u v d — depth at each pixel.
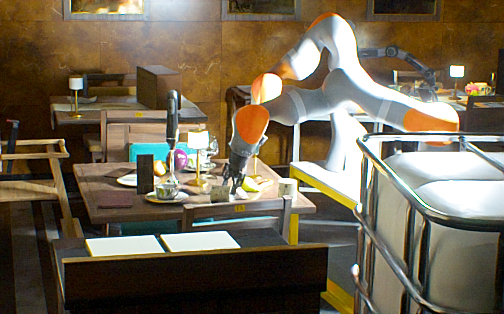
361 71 4.402
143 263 2.236
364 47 7.431
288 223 3.512
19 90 6.840
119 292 2.237
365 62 7.462
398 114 3.784
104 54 6.935
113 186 4.086
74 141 7.024
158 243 2.599
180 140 7.227
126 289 2.240
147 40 6.990
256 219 3.502
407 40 7.509
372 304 2.800
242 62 7.210
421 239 2.282
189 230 3.354
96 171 4.345
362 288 2.931
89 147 6.229
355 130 4.519
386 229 2.735
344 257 4.576
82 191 4.010
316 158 7.542
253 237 2.720
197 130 4.088
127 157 4.814
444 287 2.243
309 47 4.200
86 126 6.610
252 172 4.396
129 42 6.961
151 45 7.006
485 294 2.200
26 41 6.774
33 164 6.987
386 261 2.585
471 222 2.125
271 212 3.817
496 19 7.662
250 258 2.302
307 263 2.344
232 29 7.133
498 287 2.169
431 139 3.132
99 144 6.249
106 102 6.209
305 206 3.851
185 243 2.608
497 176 2.691
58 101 6.203
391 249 2.675
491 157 2.872
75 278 2.202
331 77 3.797
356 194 4.149
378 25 7.419
